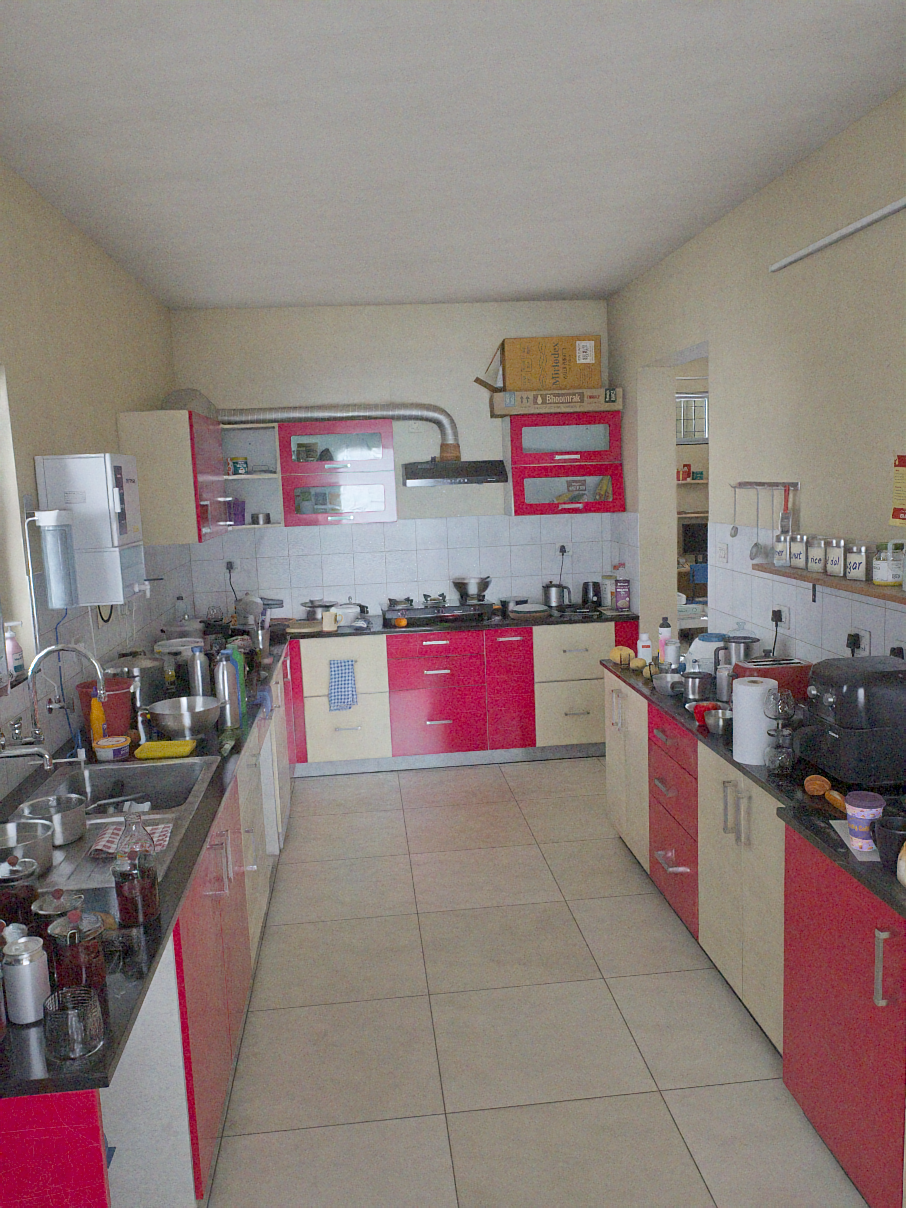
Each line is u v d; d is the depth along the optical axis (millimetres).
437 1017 3026
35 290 3226
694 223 4113
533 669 5523
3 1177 1416
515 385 5548
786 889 2397
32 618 3009
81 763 2899
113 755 3021
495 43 2310
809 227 3273
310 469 5502
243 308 5661
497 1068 2755
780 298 3521
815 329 3270
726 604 4195
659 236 4320
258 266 4589
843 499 3144
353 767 5545
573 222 4013
